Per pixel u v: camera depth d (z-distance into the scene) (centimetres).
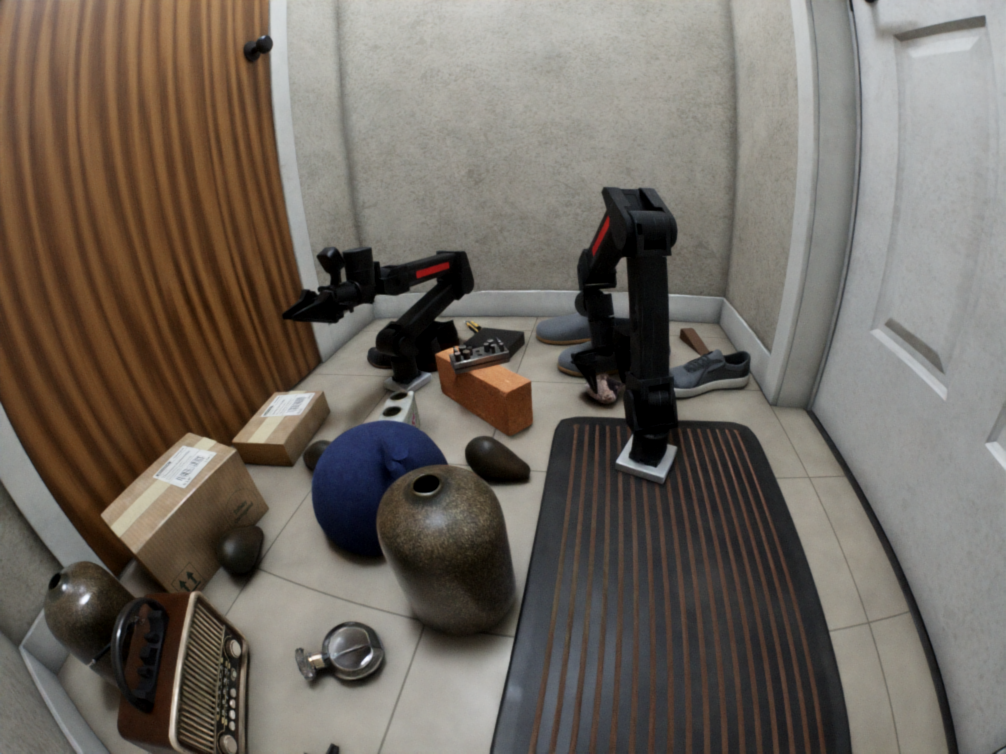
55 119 20.6
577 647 40.2
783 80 56.2
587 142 101.2
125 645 24.7
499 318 132.2
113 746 16.5
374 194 118.9
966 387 29.3
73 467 35.8
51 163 23.5
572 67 89.7
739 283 102.9
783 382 75.6
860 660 29.6
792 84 53.2
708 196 102.1
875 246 48.9
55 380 32.7
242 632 39.6
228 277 72.6
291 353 97.7
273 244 85.9
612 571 49.3
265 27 59.6
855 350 58.3
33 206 22.7
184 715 19.8
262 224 80.7
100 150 32.8
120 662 17.1
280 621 42.2
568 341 110.6
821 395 71.4
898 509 41.9
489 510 38.9
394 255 129.4
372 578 49.9
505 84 95.3
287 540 55.1
